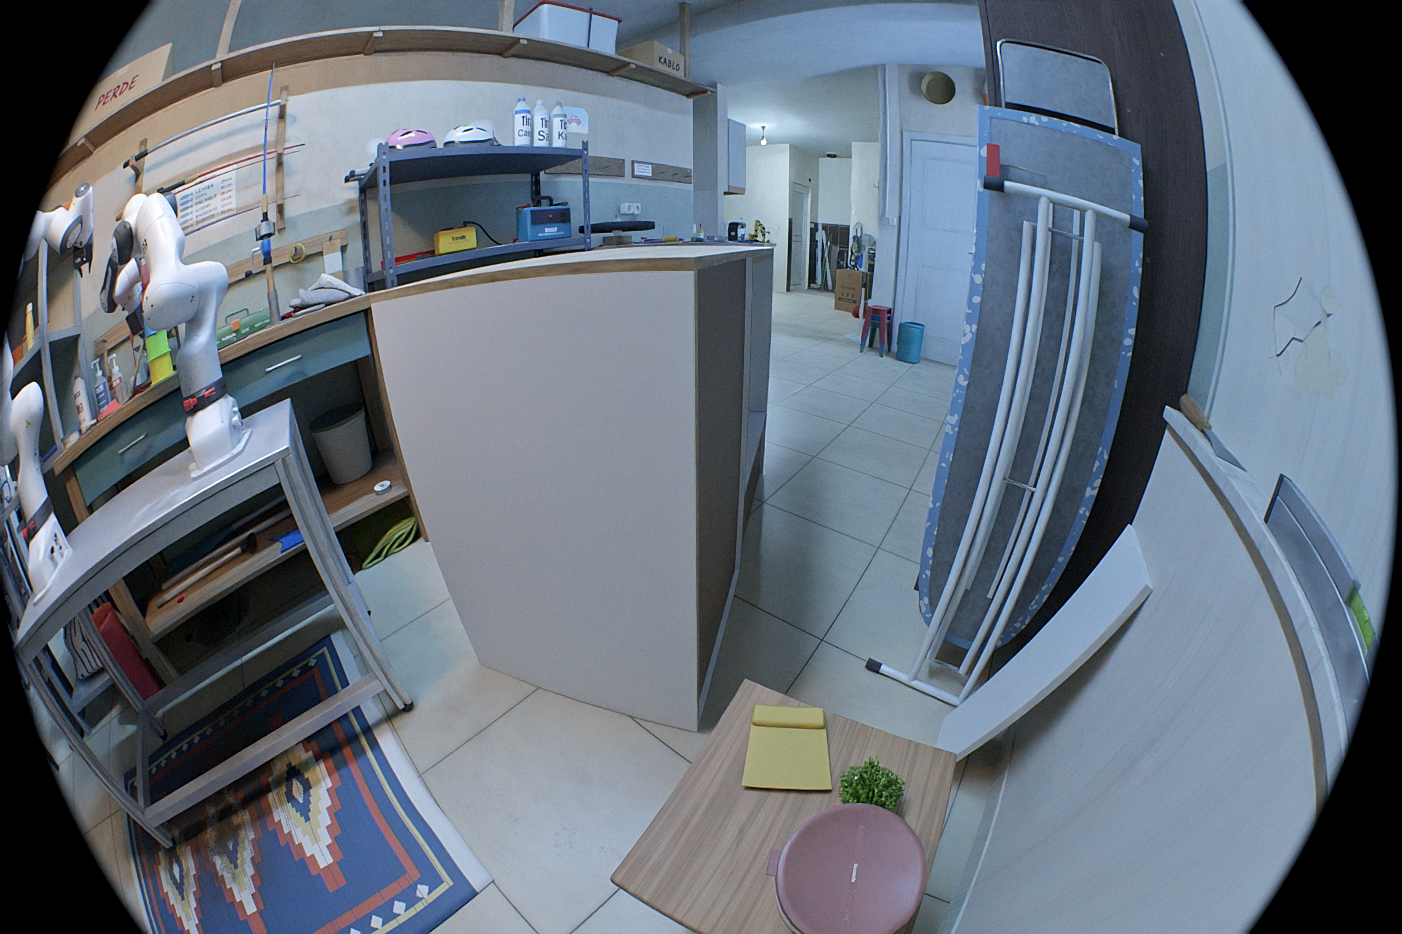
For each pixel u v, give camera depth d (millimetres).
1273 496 129
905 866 247
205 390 459
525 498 695
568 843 649
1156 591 348
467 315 572
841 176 7593
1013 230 631
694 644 748
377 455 1602
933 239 3322
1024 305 641
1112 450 667
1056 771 432
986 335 733
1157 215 422
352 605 702
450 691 933
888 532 1519
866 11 1712
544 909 521
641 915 533
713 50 2984
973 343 755
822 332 4632
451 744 805
